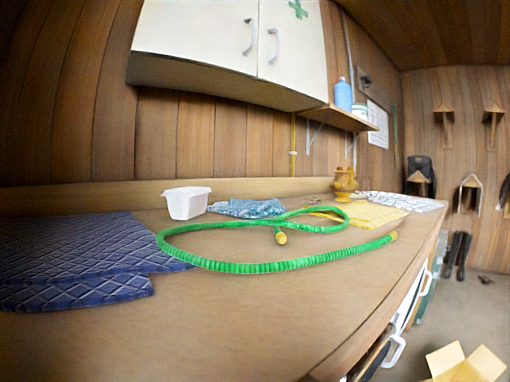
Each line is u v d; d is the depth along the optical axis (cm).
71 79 42.5
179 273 24.1
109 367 8.5
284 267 25.3
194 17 42.7
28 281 12.1
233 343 13.4
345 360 11.2
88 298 14.5
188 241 35.8
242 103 81.2
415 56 167.0
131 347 11.1
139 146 60.0
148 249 27.6
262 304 18.8
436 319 98.7
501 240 120.2
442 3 73.7
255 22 54.0
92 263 20.2
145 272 21.7
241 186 82.2
